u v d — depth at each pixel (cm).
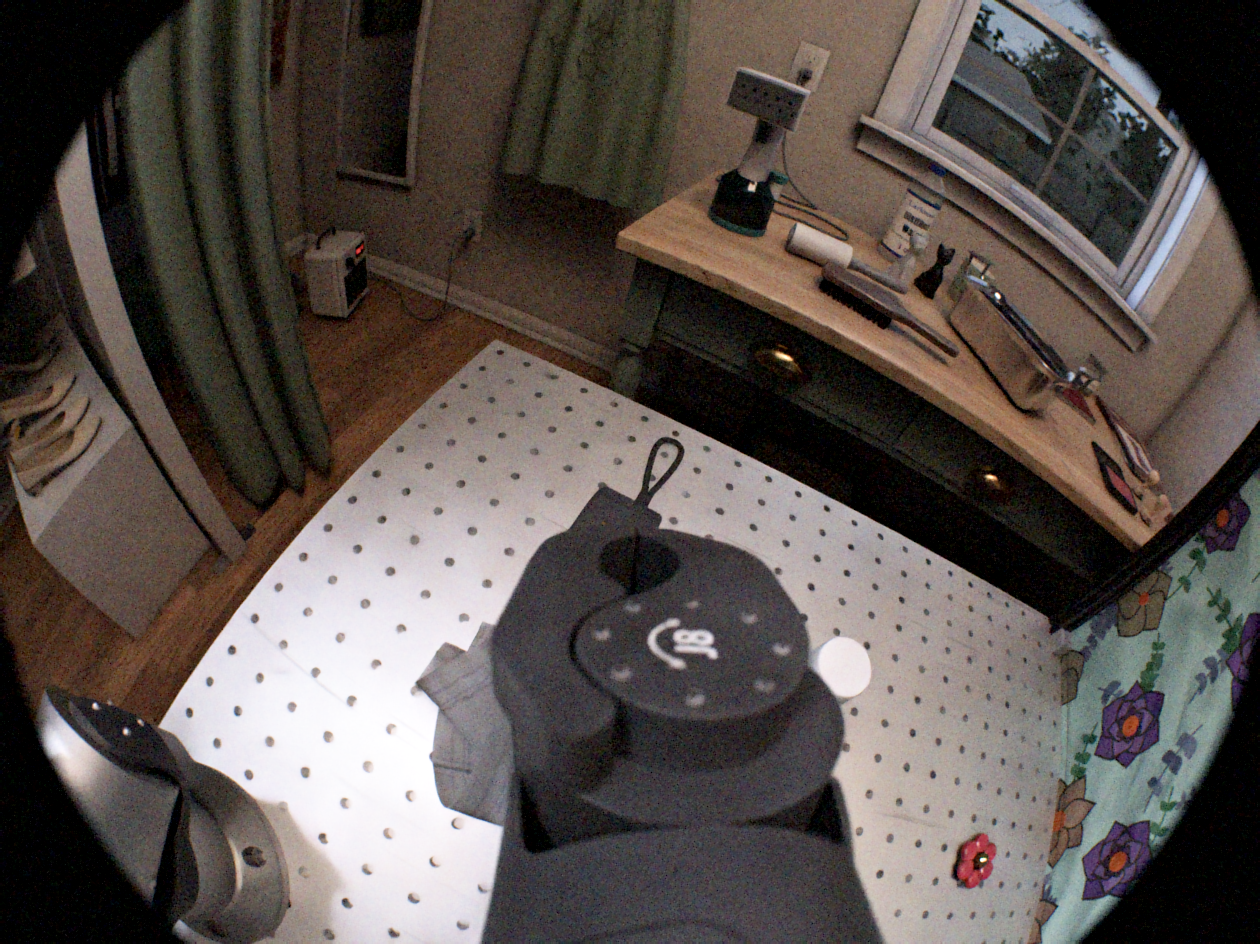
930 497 143.9
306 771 18.6
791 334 67.6
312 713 20.1
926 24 59.6
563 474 33.6
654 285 70.3
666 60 77.9
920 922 17.5
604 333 155.4
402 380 140.5
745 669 8.1
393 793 18.9
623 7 71.0
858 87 79.0
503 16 91.3
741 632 9.4
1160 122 41.7
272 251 64.7
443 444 32.9
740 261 66.4
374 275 171.9
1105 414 83.2
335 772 18.6
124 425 58.7
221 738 17.1
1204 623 16.3
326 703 20.7
